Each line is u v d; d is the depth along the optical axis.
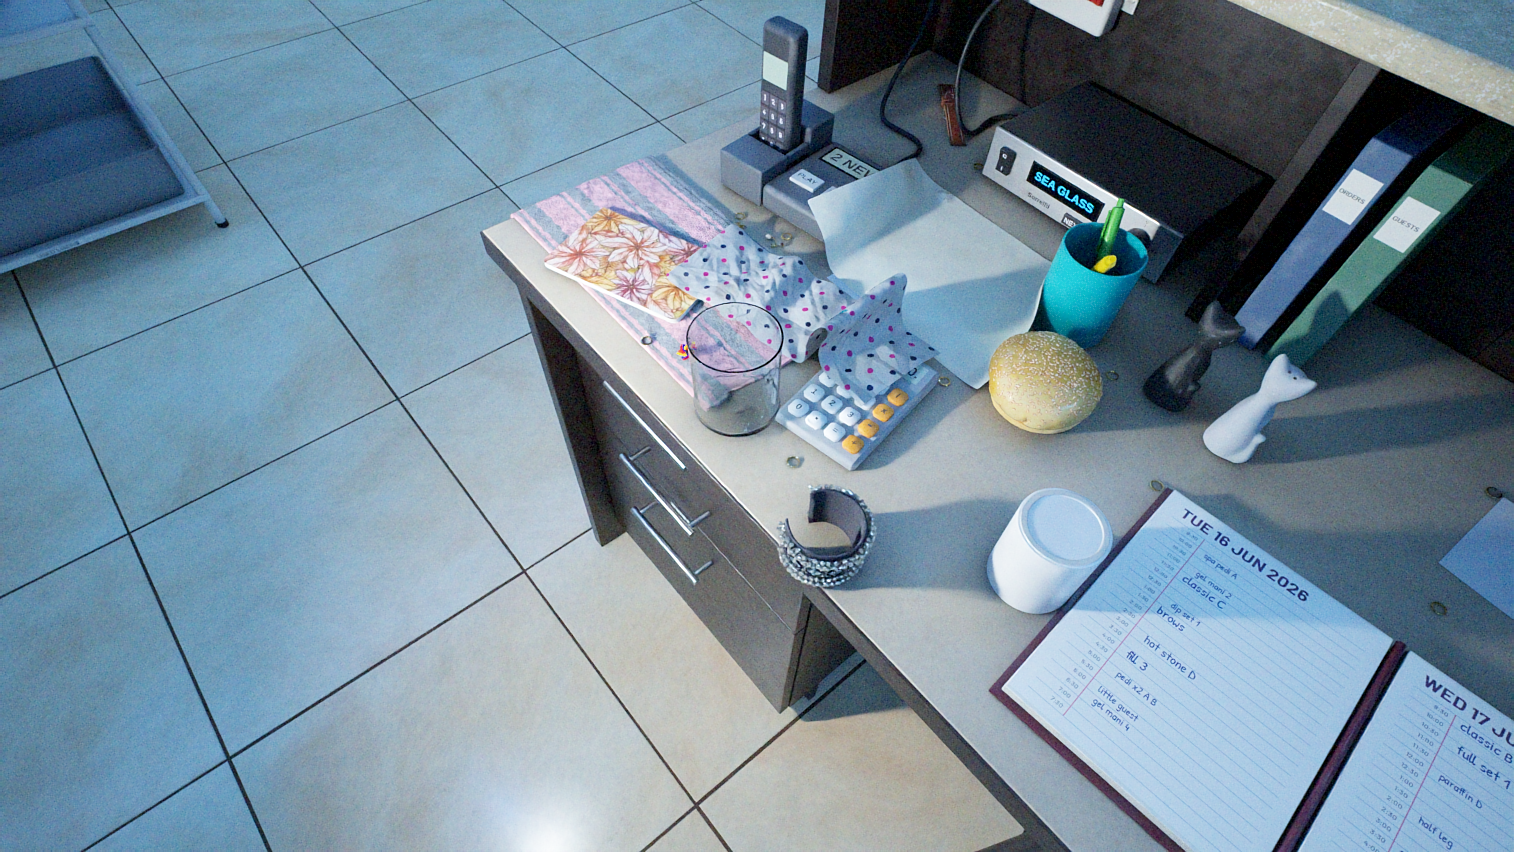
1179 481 0.697
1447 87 0.539
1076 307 0.742
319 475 1.540
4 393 1.622
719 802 1.224
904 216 0.893
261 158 2.116
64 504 1.478
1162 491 0.689
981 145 0.987
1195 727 0.556
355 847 1.165
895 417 0.707
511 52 2.487
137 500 1.490
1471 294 0.774
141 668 1.305
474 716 1.284
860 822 1.216
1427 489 0.703
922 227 0.886
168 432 1.584
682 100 2.370
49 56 2.358
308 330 1.761
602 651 1.357
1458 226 0.753
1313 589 0.625
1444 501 0.696
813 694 1.310
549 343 1.006
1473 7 0.562
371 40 2.492
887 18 1.017
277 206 2.004
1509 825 0.526
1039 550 0.553
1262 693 0.573
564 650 1.355
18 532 1.440
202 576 1.406
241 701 1.281
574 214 0.868
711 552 1.040
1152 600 0.613
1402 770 0.544
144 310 1.775
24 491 1.490
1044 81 1.010
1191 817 0.521
